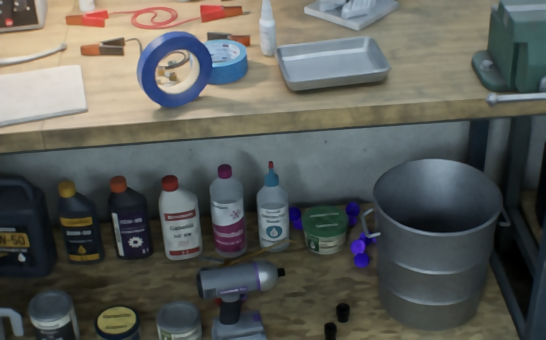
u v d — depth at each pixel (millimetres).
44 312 2006
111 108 1564
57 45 1775
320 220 2306
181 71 1663
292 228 2404
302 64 1643
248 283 1912
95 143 1539
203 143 2382
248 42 1729
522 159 2390
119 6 1914
